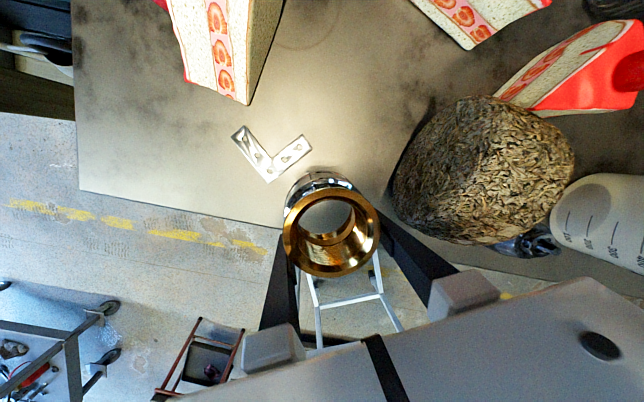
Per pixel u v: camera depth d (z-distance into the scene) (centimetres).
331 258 12.2
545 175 10.6
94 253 118.4
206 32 14.9
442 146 14.8
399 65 18.9
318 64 18.8
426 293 8.8
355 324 132.8
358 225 12.6
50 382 102.7
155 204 21.8
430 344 5.5
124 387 143.4
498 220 11.7
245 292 125.9
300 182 13.3
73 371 101.8
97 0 17.4
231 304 127.9
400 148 20.7
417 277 9.2
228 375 132.4
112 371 139.8
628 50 12.9
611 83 13.3
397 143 20.6
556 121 20.3
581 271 24.5
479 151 11.2
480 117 12.0
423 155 16.9
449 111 15.4
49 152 104.5
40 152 104.5
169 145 20.3
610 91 13.5
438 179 13.8
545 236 15.8
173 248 118.3
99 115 19.6
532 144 10.6
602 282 24.9
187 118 19.8
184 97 19.3
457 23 16.9
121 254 118.7
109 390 143.9
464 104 13.9
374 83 19.3
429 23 18.1
